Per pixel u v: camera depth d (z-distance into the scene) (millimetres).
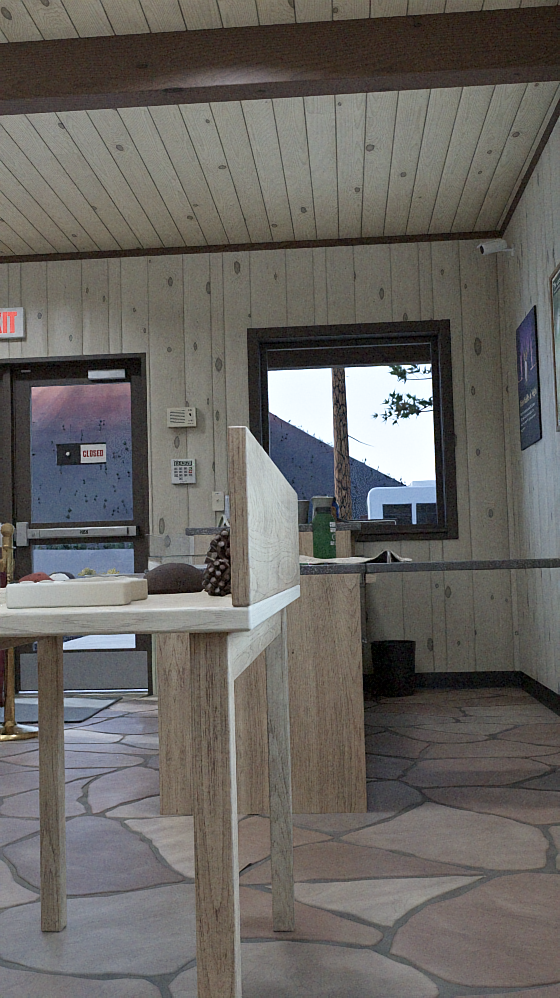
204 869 1102
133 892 2342
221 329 6104
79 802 3276
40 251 6160
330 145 4716
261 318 6090
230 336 6097
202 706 1113
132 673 6158
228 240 6066
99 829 2917
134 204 5409
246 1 3492
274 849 2076
